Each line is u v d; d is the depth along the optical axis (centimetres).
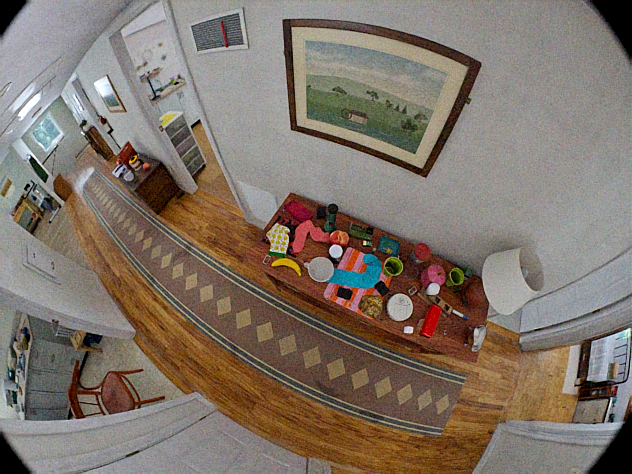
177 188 233.1
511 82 27.3
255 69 64.6
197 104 92.7
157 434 55.5
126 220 217.3
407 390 130.3
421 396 125.9
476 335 79.0
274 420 122.4
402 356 145.5
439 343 81.5
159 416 72.0
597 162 17.3
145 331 152.8
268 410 126.8
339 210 120.4
